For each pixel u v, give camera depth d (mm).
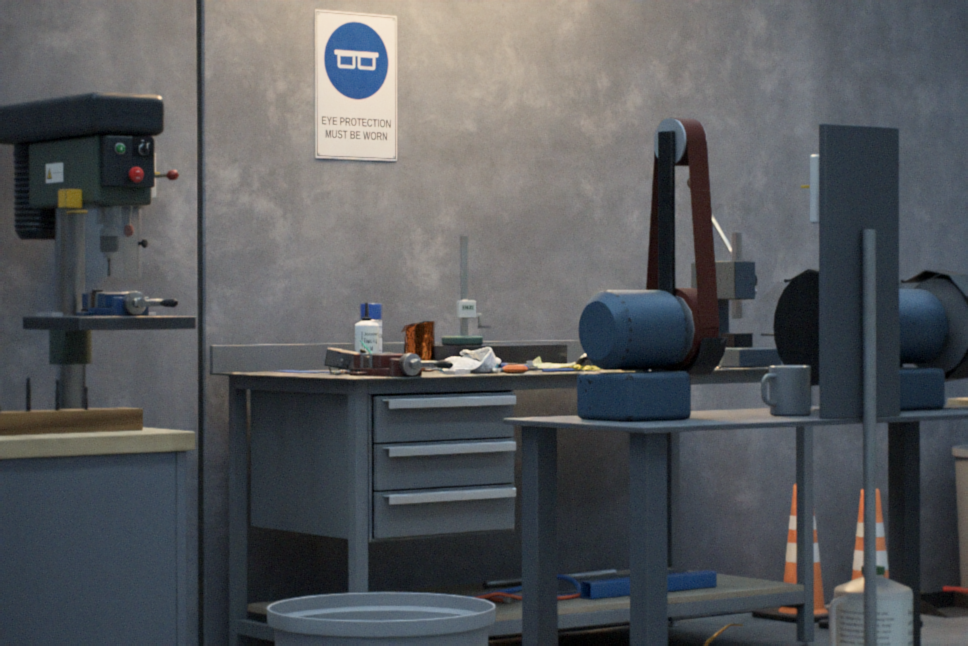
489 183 7819
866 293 4659
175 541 3851
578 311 8040
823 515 8715
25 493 3696
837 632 4988
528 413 7917
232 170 7248
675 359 4623
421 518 6721
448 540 7726
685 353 4642
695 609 7343
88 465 3759
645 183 8212
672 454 8122
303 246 7398
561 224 7996
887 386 4721
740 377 7451
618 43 8140
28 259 6853
